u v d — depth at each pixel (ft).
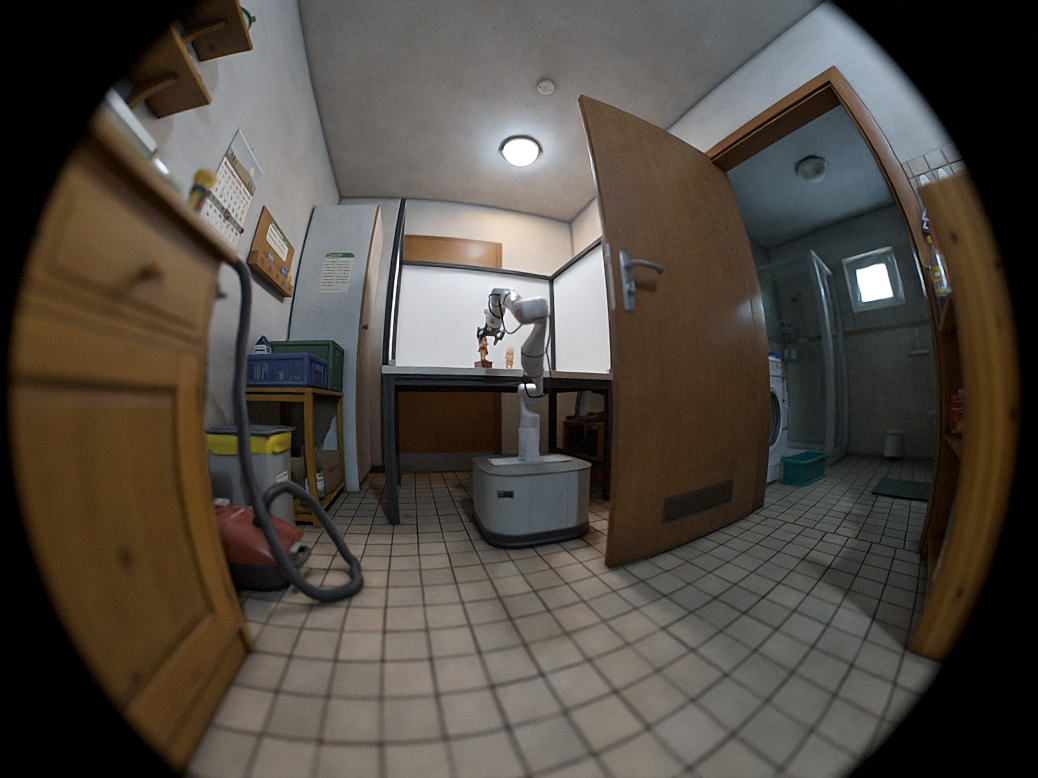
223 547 1.650
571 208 8.597
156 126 0.772
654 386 3.040
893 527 1.786
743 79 2.515
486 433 8.324
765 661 1.087
